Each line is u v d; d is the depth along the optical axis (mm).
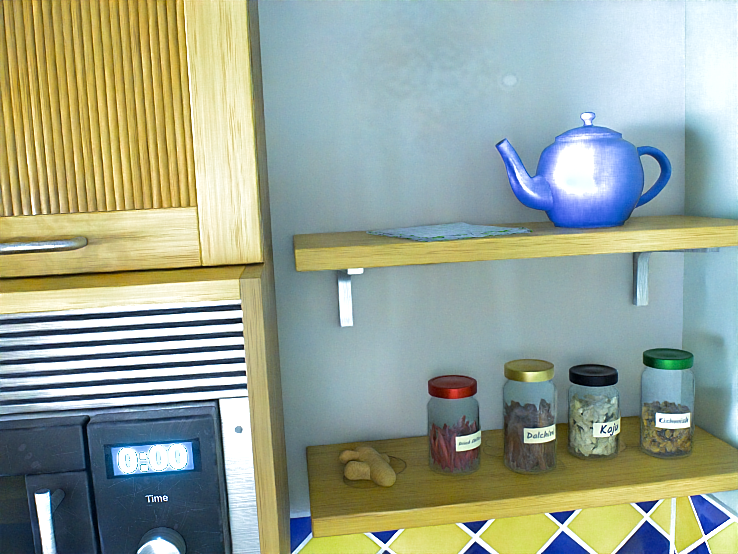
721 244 823
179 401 634
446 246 782
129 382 629
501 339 1051
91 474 608
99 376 621
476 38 988
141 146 640
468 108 1000
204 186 648
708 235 820
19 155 627
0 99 620
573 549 1105
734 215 939
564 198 862
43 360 619
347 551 1057
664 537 1124
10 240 632
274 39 954
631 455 940
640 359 1085
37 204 635
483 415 1064
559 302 1055
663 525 1121
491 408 1064
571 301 1058
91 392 622
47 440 588
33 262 638
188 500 610
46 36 617
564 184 855
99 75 627
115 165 639
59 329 612
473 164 1011
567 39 1005
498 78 1000
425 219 1013
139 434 597
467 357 1048
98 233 642
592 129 867
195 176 650
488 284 1038
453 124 1000
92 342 622
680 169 1052
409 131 994
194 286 570
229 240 657
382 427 1046
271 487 600
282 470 814
